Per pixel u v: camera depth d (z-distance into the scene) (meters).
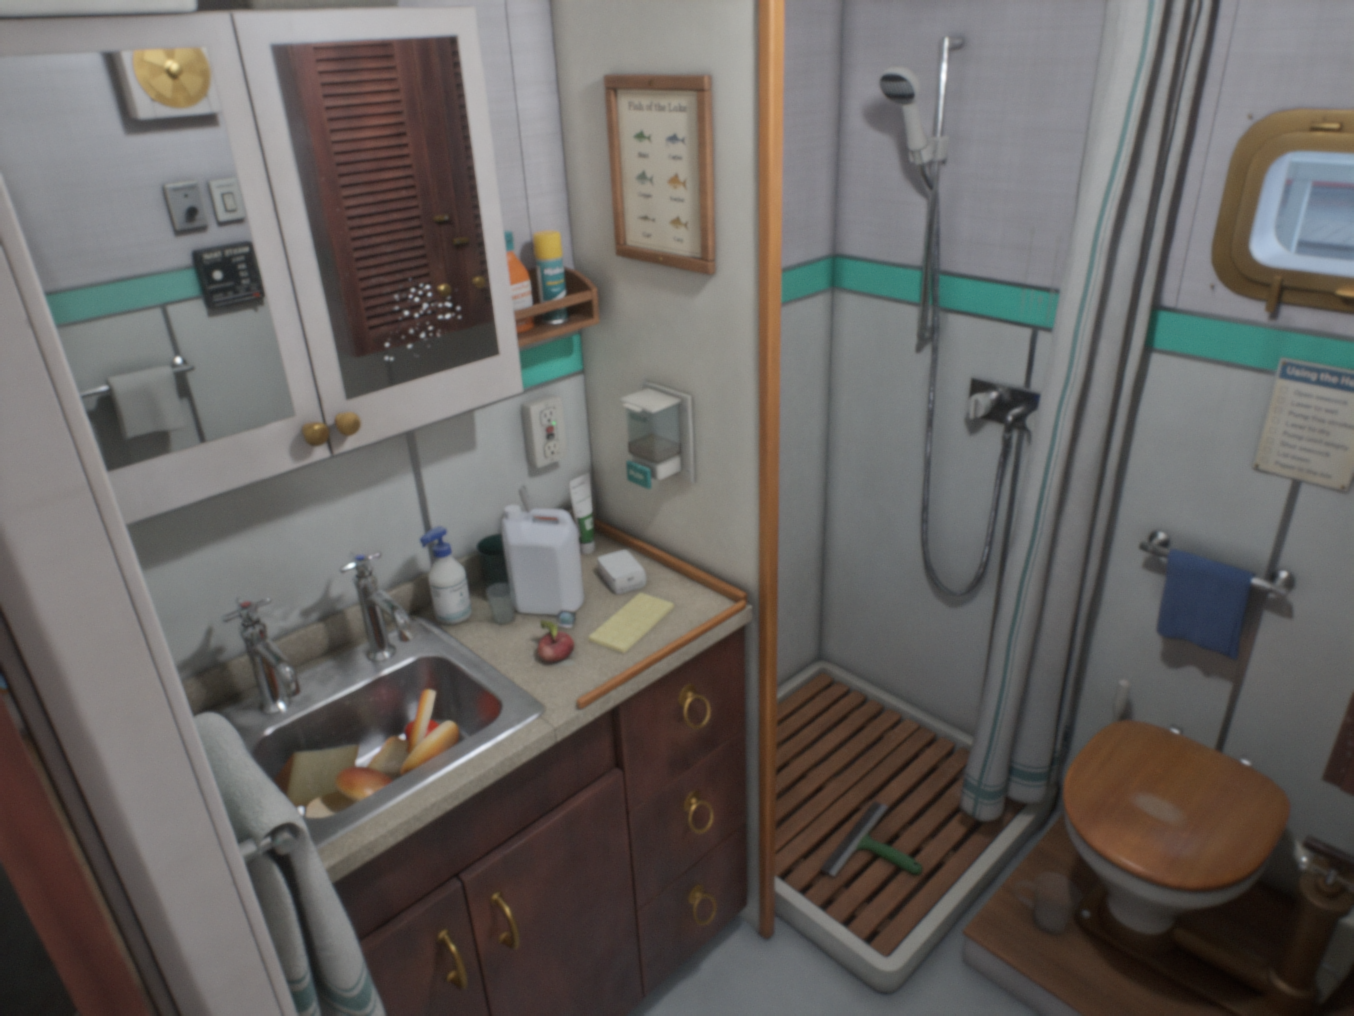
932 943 1.938
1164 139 1.520
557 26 1.501
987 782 2.028
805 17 1.905
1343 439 1.571
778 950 1.975
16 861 0.498
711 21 1.275
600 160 1.536
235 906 0.701
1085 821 1.654
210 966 0.702
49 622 0.551
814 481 2.442
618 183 1.504
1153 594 1.918
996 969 1.867
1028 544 1.761
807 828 2.176
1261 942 1.834
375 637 1.511
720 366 1.496
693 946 1.872
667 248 1.483
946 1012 1.837
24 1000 1.589
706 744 1.683
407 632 1.420
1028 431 1.998
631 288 1.590
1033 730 2.030
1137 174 1.503
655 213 1.476
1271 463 1.665
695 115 1.345
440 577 1.574
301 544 1.480
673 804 1.668
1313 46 1.426
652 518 1.777
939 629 2.370
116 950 0.554
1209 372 1.694
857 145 2.063
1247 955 1.730
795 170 2.024
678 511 1.709
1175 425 1.770
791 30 1.888
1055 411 1.635
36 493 0.526
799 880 2.046
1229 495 1.742
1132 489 1.874
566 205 1.636
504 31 1.457
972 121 1.854
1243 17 1.477
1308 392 1.585
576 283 1.628
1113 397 1.685
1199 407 1.727
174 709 0.625
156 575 1.337
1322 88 1.435
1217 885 1.536
